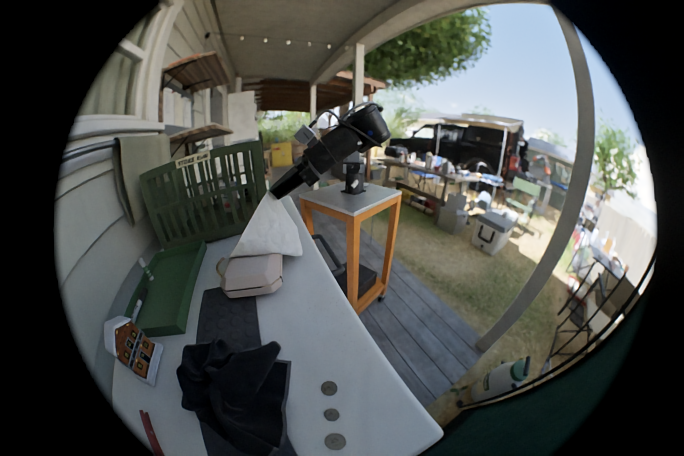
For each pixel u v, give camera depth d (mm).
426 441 91
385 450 89
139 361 73
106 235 154
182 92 513
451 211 2144
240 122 1907
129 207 255
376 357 205
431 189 4144
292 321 253
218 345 182
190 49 388
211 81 636
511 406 215
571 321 691
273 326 240
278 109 6377
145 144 277
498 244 1660
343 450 90
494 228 1641
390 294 1348
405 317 1150
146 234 374
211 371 121
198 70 435
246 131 2015
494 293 1257
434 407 579
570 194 337
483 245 1834
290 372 178
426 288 1390
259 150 405
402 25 902
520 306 604
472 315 1094
